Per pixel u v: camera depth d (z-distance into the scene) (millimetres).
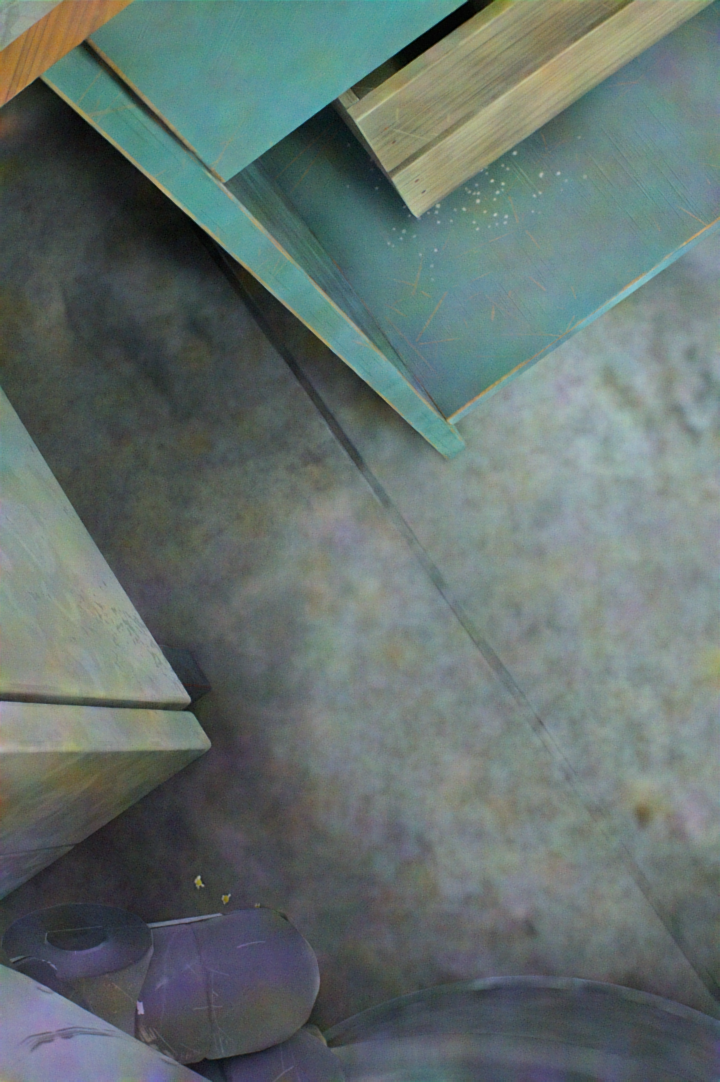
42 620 929
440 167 1084
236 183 720
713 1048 1047
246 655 1243
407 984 1180
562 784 1170
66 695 894
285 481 1252
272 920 253
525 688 1186
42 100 1351
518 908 1167
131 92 536
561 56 1038
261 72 539
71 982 230
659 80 1112
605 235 1109
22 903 1266
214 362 1279
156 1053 162
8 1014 159
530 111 1088
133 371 1296
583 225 1114
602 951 1147
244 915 253
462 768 1190
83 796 975
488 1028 982
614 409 1194
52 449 1306
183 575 1264
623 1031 1009
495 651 1195
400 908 1189
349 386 1248
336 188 1164
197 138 553
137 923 248
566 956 1154
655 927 1140
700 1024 1109
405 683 1209
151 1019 237
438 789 1193
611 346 1200
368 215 1155
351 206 1159
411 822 1195
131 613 1102
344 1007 1190
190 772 1243
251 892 1219
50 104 1348
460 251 1134
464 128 1051
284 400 1260
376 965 1188
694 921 1133
